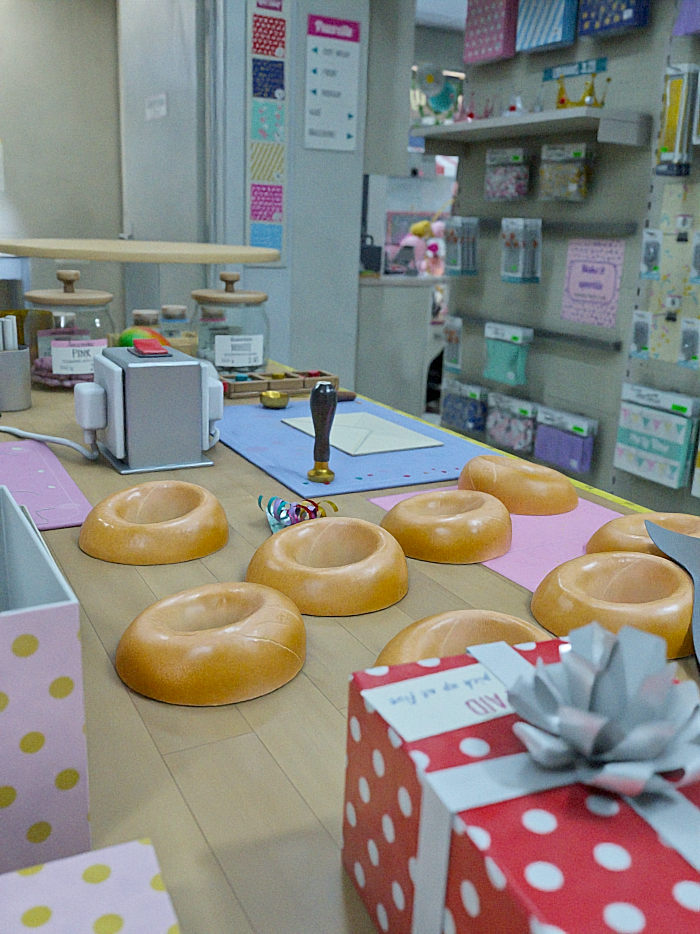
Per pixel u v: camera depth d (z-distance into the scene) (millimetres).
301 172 3232
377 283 3644
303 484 753
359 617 513
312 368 3473
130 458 775
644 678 252
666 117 2303
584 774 238
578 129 2687
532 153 2944
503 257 2908
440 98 6098
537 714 263
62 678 292
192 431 796
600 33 2563
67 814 306
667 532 571
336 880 307
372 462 832
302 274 3344
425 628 435
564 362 2907
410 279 3717
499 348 2984
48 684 290
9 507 388
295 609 459
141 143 3645
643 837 218
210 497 623
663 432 2462
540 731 238
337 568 522
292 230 3277
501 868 206
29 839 301
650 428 2503
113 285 5533
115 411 765
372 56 3371
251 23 2990
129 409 762
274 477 776
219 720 402
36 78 5008
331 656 465
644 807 229
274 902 296
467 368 3396
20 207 5148
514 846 213
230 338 1190
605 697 236
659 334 2538
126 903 250
